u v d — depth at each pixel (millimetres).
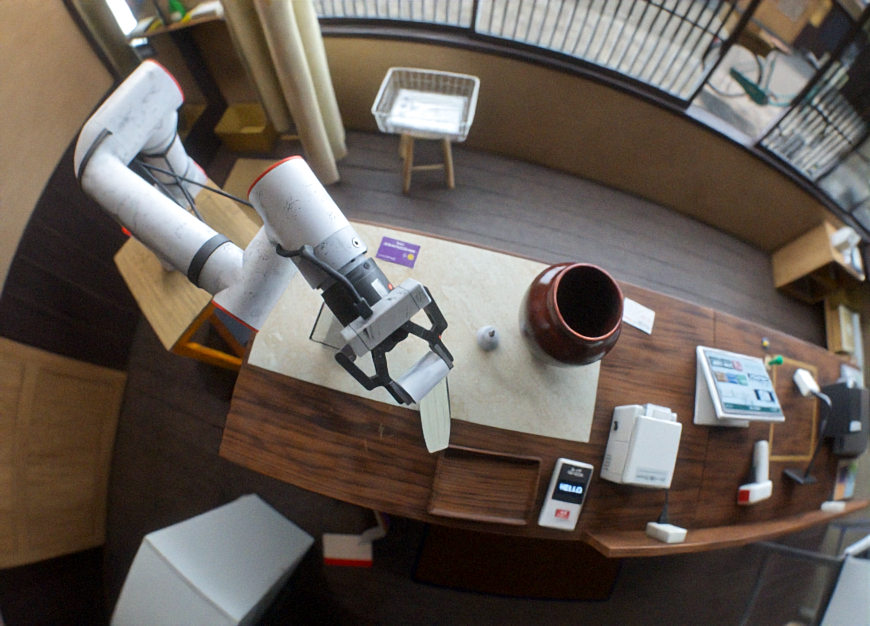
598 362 698
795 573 1125
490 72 1383
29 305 819
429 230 1756
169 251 397
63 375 1026
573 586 1266
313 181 369
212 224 929
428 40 1272
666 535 502
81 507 1055
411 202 1801
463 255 758
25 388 787
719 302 1696
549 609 1234
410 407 666
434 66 1415
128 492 1303
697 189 1627
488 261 755
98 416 1263
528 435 656
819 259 1322
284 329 702
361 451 640
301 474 622
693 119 1220
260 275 425
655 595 1222
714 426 657
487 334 673
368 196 1808
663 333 720
